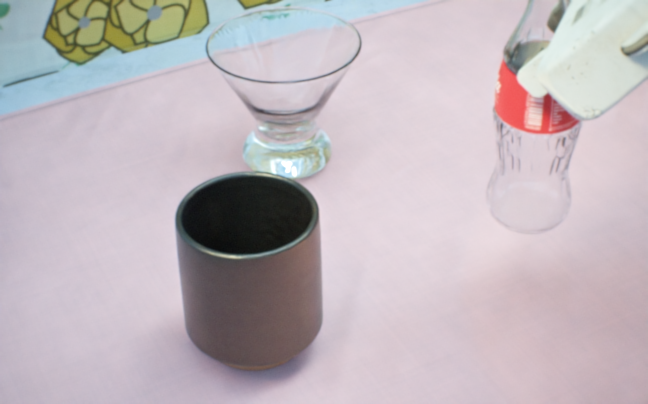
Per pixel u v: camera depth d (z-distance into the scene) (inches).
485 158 34.46
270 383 27.38
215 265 25.26
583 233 31.63
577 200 32.80
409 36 40.26
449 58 39.06
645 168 34.00
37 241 31.64
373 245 31.36
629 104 36.78
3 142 35.51
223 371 27.70
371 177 33.78
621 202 32.70
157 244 31.50
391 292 29.87
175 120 36.28
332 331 28.76
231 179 27.40
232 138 35.44
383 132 35.59
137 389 27.23
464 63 38.80
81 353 28.19
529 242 31.36
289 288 25.84
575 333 28.53
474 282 30.12
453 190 33.24
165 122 36.20
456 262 30.76
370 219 32.25
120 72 38.71
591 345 28.17
